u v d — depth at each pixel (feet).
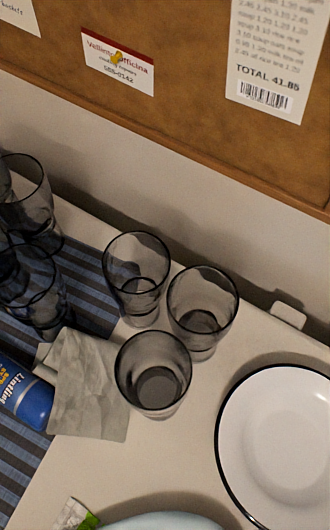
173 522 1.543
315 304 2.199
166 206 2.278
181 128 1.664
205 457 1.727
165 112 1.643
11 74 2.020
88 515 1.632
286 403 1.791
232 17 1.172
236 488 1.581
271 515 1.546
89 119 2.041
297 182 1.536
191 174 1.922
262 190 1.646
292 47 1.142
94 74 1.706
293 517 1.547
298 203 1.588
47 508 1.658
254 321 1.989
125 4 1.350
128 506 1.654
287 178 1.549
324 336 2.419
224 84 1.376
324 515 1.547
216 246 2.311
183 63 1.404
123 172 2.253
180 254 2.649
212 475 1.696
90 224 2.263
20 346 1.956
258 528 1.526
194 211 2.156
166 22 1.315
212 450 1.738
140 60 1.496
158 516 1.549
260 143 1.489
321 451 1.717
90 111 1.886
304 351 1.917
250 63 1.254
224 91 1.399
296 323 2.029
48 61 1.811
